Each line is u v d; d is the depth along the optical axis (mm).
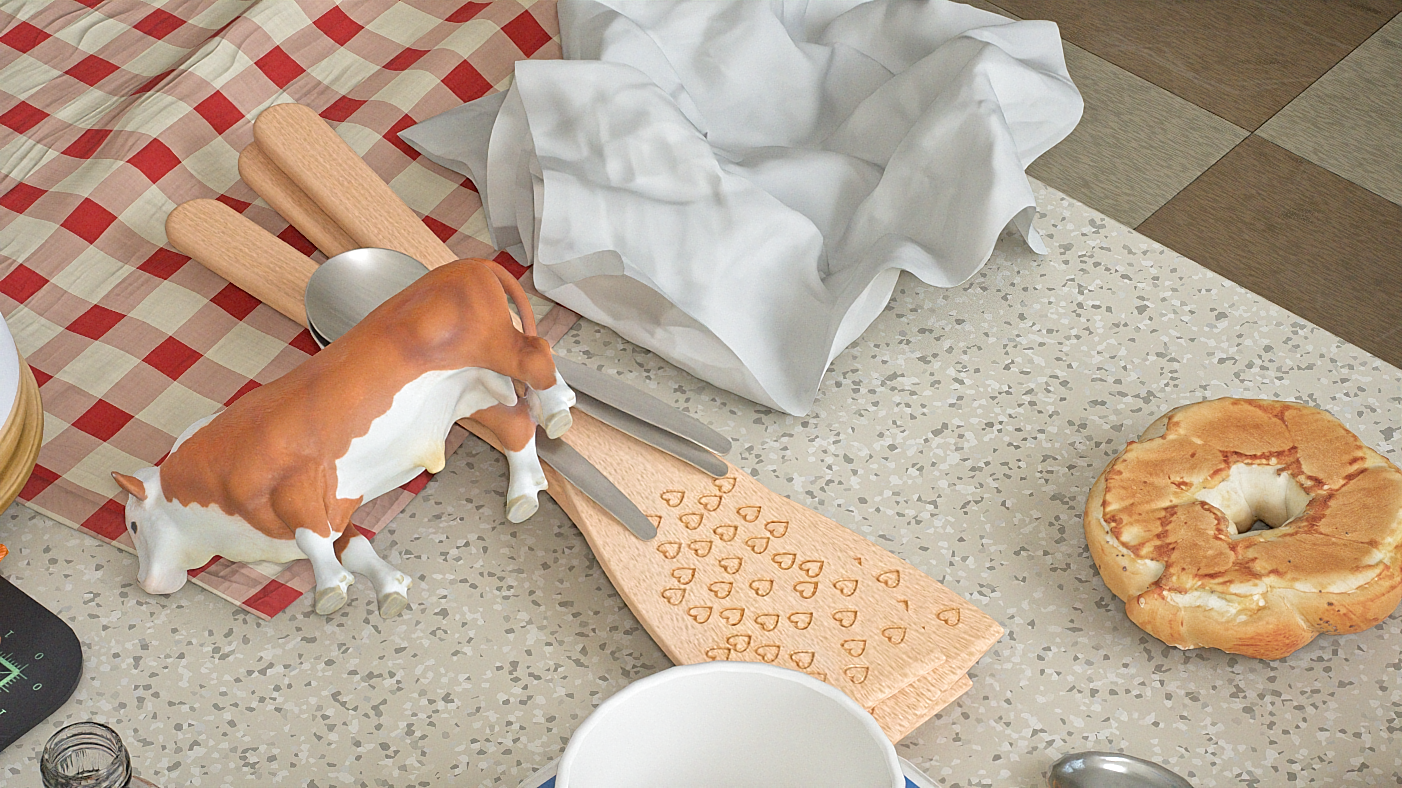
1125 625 981
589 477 975
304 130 1088
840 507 1015
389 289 1029
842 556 963
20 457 1007
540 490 1021
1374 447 1032
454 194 1117
